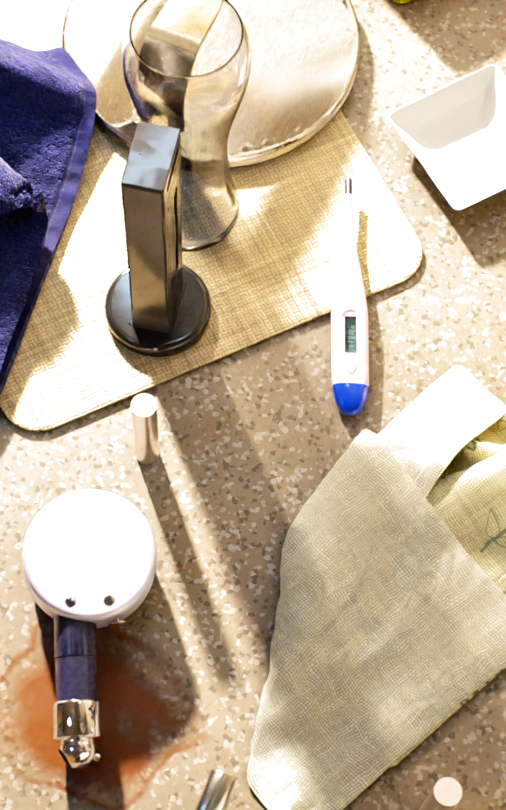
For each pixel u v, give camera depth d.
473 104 0.797
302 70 0.793
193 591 0.686
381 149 0.788
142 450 0.697
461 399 0.718
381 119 0.795
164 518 0.700
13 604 0.681
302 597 0.671
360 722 0.660
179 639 0.677
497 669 0.672
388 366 0.736
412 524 0.689
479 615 0.681
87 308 0.741
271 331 0.739
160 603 0.684
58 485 0.706
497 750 0.660
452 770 0.656
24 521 0.698
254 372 0.732
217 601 0.685
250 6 0.810
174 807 0.647
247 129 0.777
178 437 0.717
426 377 0.734
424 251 0.763
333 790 0.650
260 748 0.654
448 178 0.779
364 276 0.753
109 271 0.750
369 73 0.807
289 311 0.744
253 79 0.790
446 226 0.769
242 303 0.745
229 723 0.662
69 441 0.715
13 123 0.765
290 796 0.648
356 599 0.677
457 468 0.709
